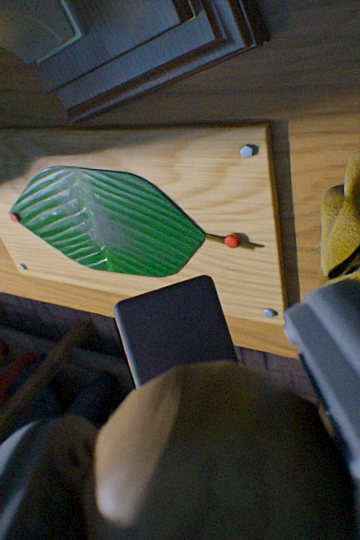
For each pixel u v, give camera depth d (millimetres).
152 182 304
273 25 218
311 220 275
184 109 268
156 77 240
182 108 268
